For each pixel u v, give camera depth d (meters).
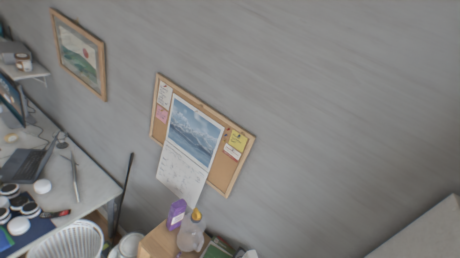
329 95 0.688
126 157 1.542
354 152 0.708
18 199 1.370
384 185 0.695
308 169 0.817
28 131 1.848
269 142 0.867
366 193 0.734
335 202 0.806
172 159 1.215
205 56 0.885
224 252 1.188
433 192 0.631
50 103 1.940
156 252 1.138
